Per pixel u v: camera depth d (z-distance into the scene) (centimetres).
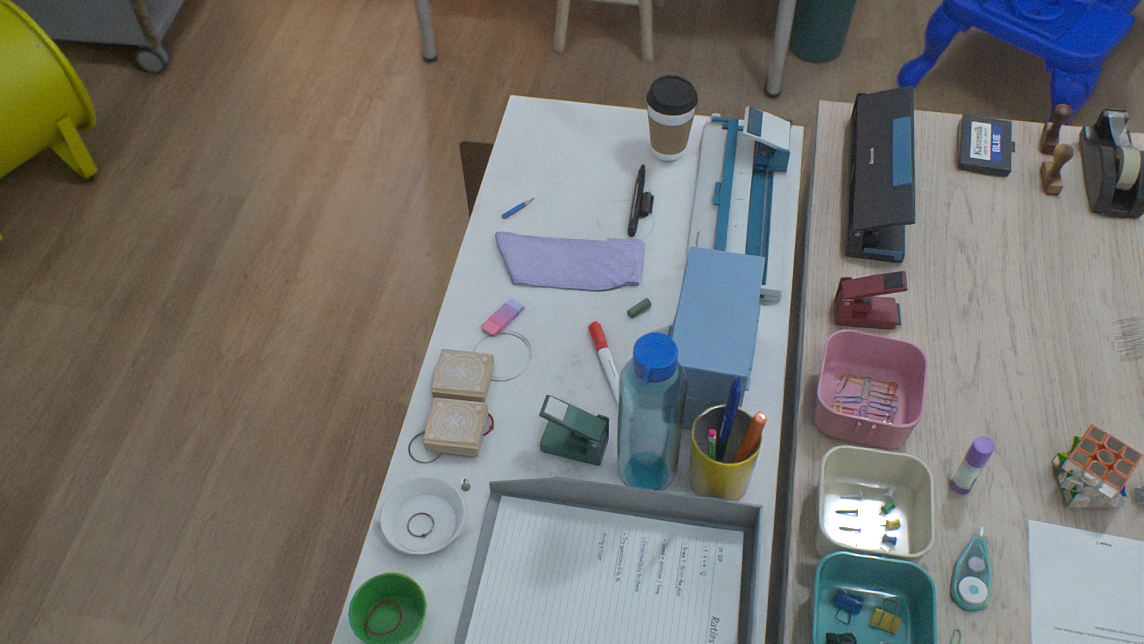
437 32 278.7
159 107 263.3
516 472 115.1
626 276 130.4
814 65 267.4
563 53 272.4
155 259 233.1
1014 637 100.9
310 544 191.1
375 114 260.0
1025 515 108.5
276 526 193.4
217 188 245.8
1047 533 107.1
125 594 186.1
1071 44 229.2
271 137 255.9
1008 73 264.0
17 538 193.1
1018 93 259.5
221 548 191.0
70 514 195.8
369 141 254.3
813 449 113.7
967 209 134.2
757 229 135.0
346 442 203.8
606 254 132.7
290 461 201.5
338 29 280.4
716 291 114.0
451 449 115.0
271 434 205.3
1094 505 108.5
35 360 217.2
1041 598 103.0
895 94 137.9
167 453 203.2
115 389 212.4
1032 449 113.1
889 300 123.6
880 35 274.0
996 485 110.6
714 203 135.2
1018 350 120.9
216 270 230.8
